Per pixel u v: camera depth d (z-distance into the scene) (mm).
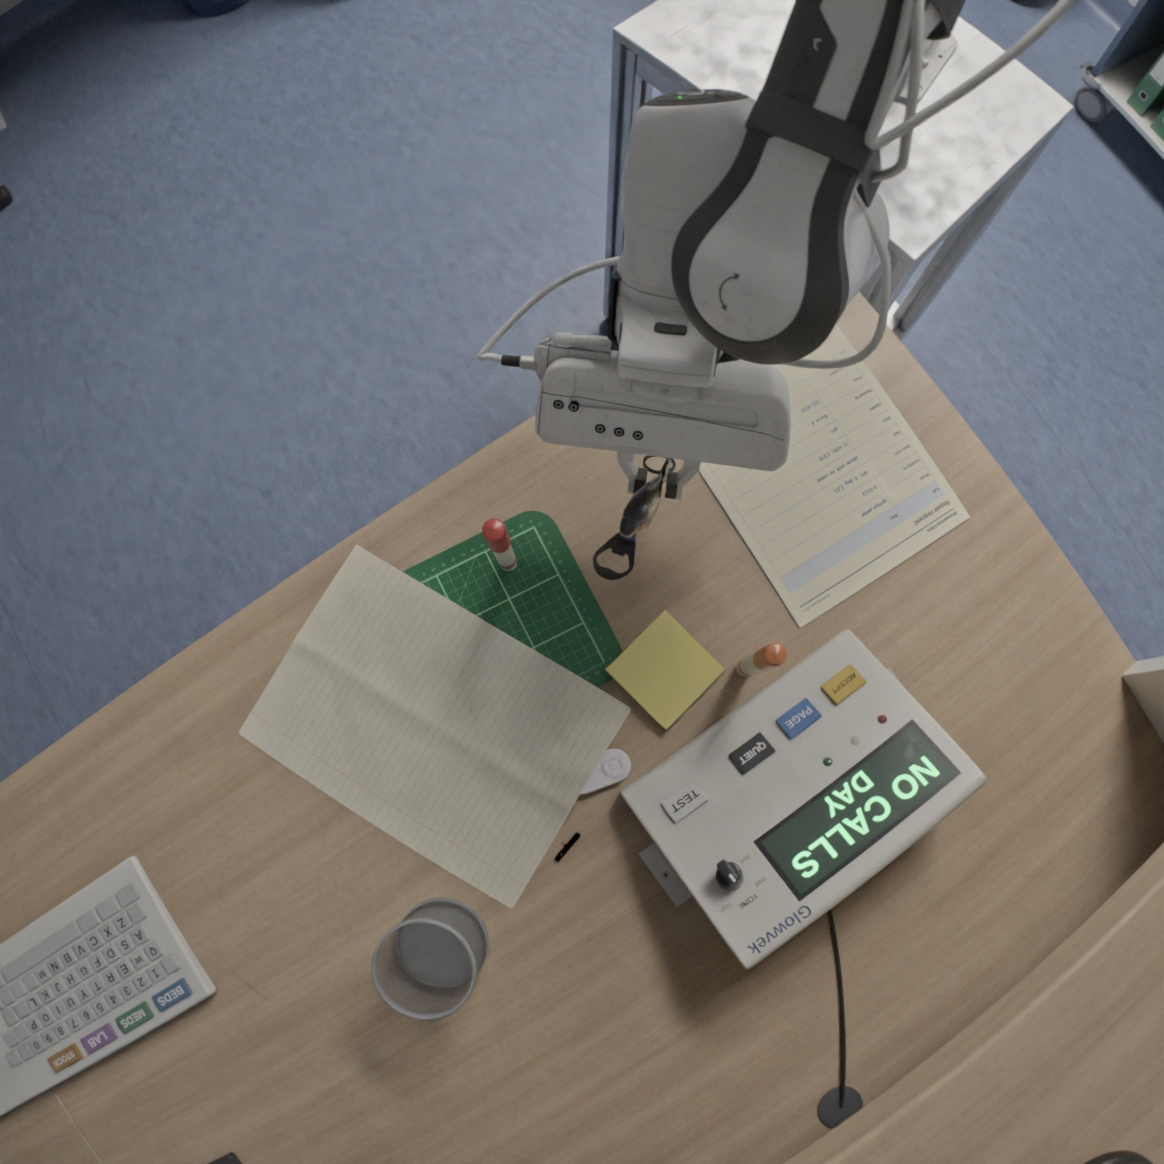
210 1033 678
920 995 681
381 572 764
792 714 694
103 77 1807
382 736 733
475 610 756
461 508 778
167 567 1538
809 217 393
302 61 1792
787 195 391
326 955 695
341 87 1770
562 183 1702
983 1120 348
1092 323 1634
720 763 691
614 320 593
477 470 785
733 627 753
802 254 401
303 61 1792
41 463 1586
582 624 752
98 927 685
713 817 668
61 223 1711
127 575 1535
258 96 1772
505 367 1613
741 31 892
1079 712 732
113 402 1611
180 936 689
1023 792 718
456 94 1758
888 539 766
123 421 1602
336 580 763
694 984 688
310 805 723
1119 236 1684
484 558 765
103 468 1581
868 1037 674
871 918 698
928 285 1338
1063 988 361
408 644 749
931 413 795
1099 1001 359
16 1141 647
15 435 1601
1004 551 765
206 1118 660
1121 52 1550
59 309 1662
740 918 620
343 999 687
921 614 754
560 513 776
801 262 403
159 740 735
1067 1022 357
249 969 692
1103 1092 347
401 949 694
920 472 780
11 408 1614
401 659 747
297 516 1556
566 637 750
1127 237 1684
